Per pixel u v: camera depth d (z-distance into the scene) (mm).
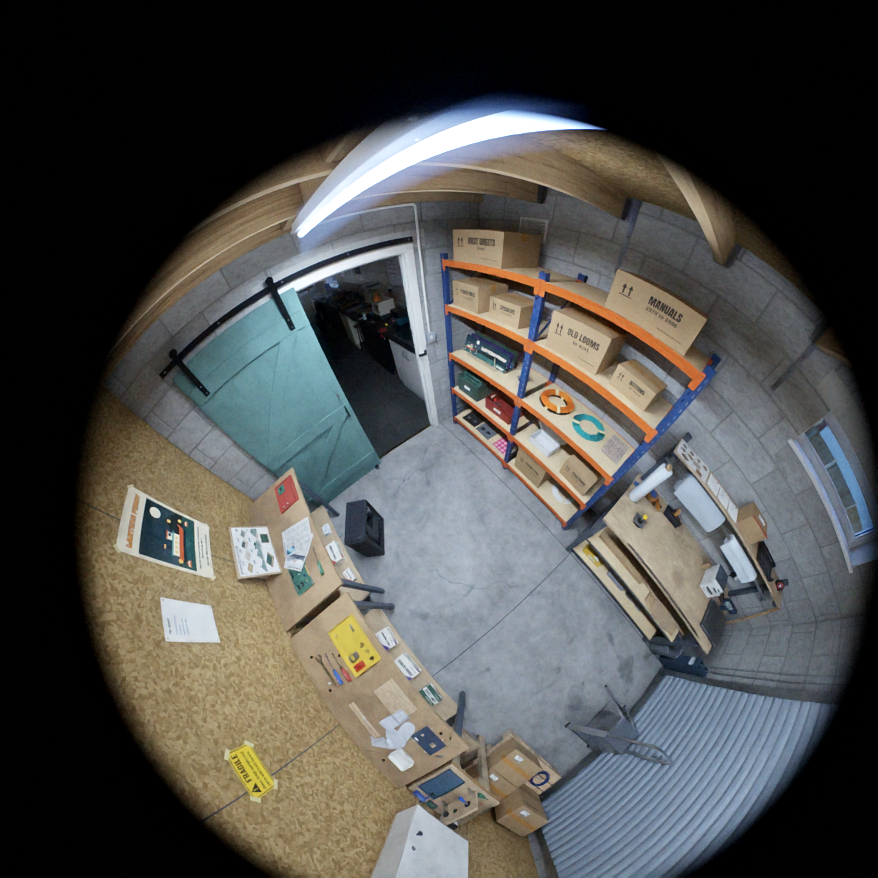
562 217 599
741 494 894
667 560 1344
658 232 368
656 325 586
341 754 739
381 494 2451
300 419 1437
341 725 916
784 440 499
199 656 431
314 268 660
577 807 952
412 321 1503
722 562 1232
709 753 607
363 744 884
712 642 1062
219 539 921
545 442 2031
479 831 761
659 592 1616
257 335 736
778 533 708
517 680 1817
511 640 1955
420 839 427
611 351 942
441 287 1329
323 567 1265
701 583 1256
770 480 668
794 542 603
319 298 3525
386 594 2074
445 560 2212
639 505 1495
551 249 835
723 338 529
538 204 587
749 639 1025
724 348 558
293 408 1321
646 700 1585
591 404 1600
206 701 340
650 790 702
